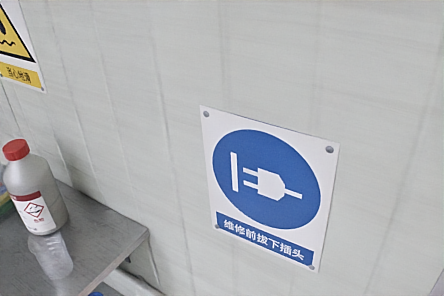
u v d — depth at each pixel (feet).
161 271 2.385
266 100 1.203
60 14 1.561
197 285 2.202
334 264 1.434
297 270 1.589
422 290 1.245
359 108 1.033
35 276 1.883
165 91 1.448
